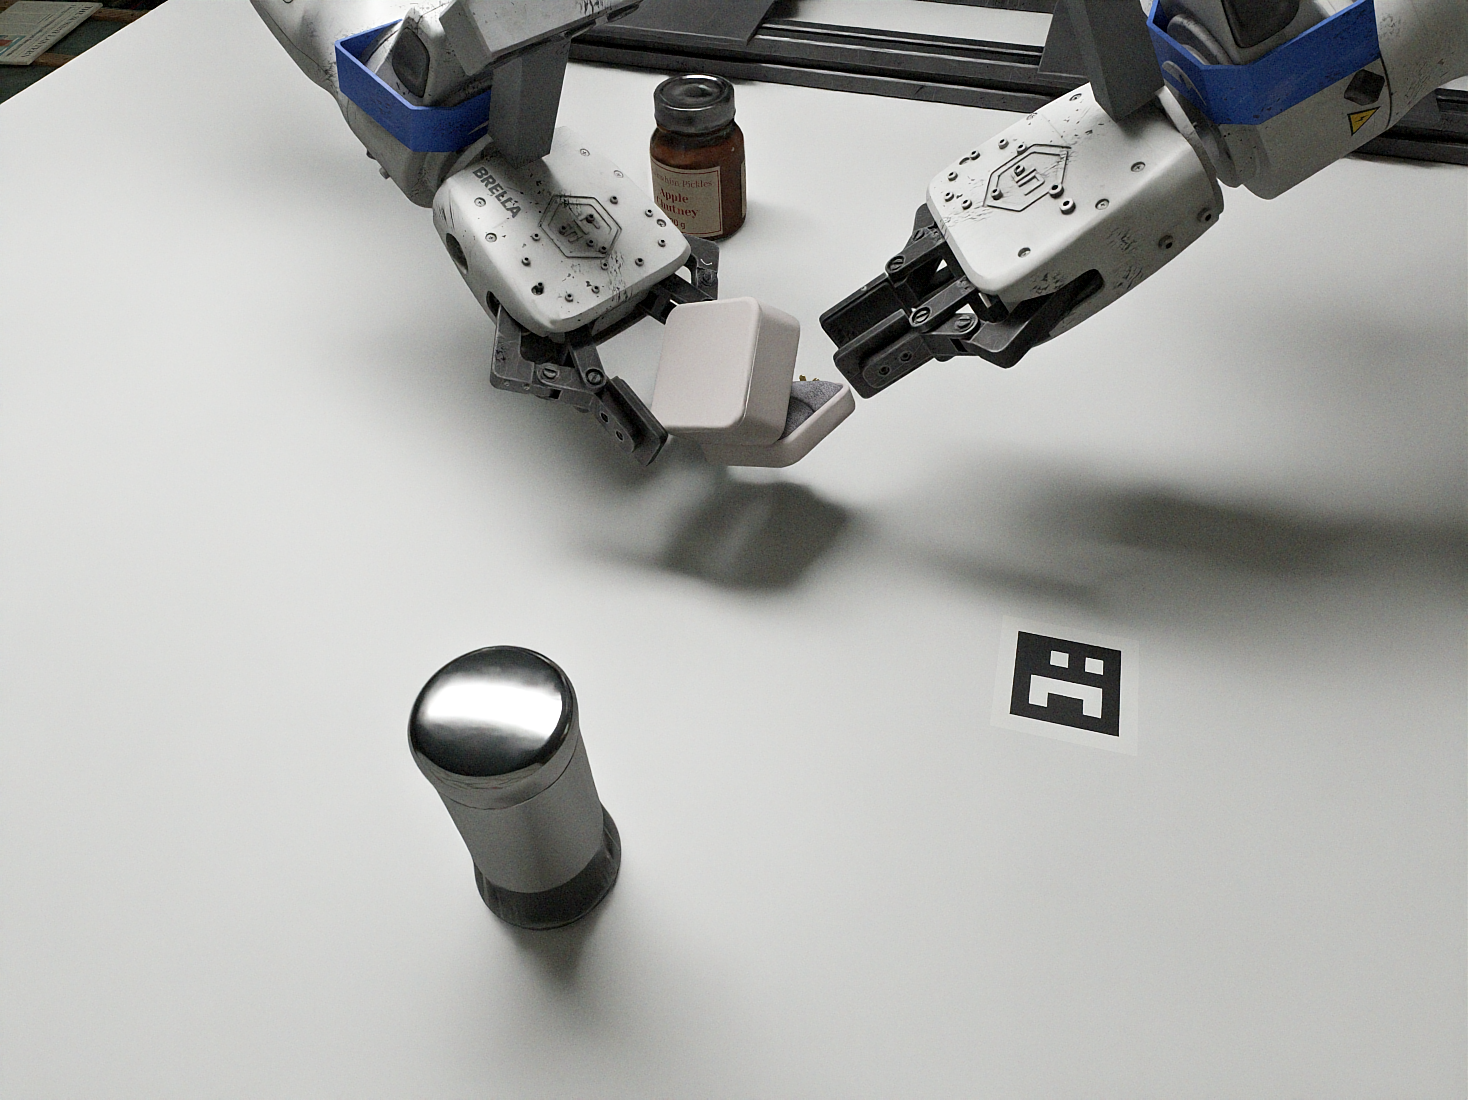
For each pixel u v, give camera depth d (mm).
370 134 510
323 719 494
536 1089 385
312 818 460
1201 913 420
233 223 787
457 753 333
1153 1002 399
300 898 436
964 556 548
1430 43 382
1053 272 421
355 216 788
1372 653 501
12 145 878
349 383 658
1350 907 420
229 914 432
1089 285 438
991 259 431
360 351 679
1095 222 411
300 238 770
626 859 443
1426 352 646
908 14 998
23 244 776
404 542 567
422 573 552
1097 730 477
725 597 535
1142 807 452
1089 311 440
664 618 527
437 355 674
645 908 429
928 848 442
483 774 329
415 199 534
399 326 695
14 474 612
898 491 581
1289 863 433
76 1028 404
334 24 499
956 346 460
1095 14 383
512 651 360
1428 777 457
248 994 411
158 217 796
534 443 616
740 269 727
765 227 761
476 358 671
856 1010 400
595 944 420
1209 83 396
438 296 717
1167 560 542
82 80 957
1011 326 435
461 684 350
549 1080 387
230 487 599
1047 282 424
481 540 566
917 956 413
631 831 451
